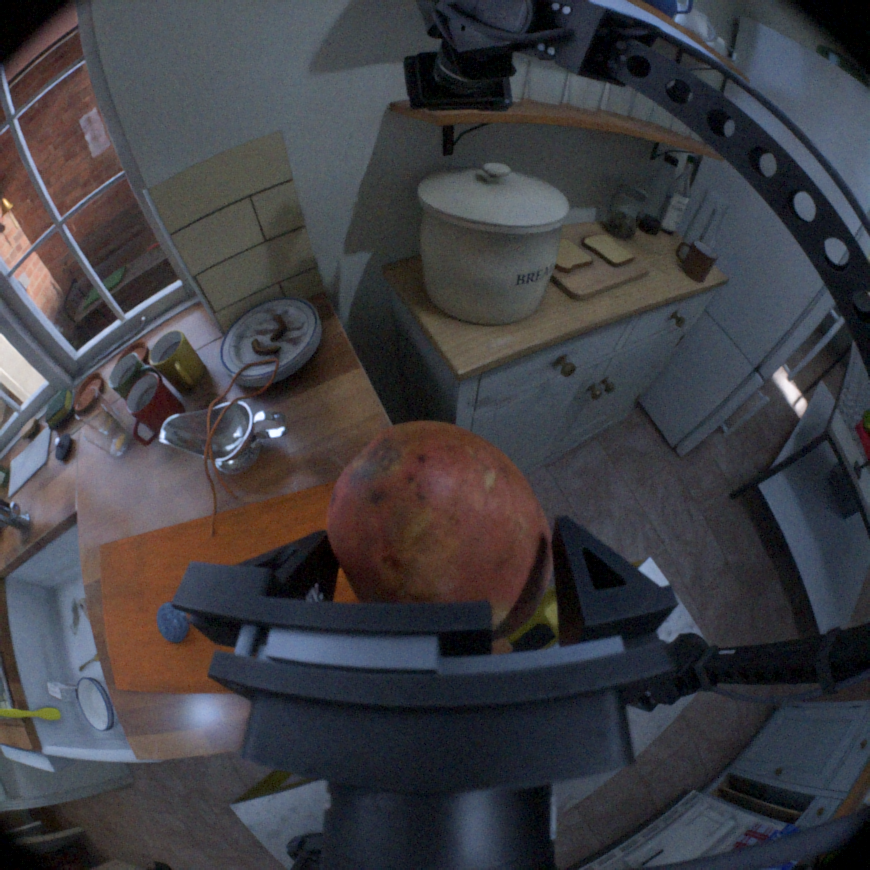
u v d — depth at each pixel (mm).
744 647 235
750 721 838
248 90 270
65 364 578
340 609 75
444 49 146
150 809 635
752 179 80
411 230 655
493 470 107
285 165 414
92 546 441
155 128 237
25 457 519
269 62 242
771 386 1689
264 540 459
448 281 545
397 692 58
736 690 943
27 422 571
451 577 100
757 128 57
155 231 515
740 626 1086
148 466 513
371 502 93
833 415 732
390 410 1211
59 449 512
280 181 435
